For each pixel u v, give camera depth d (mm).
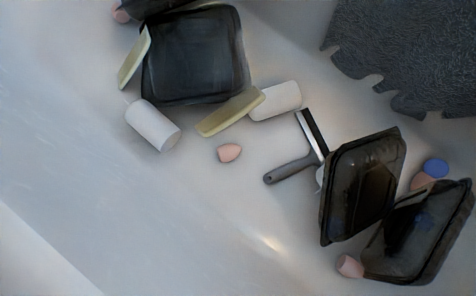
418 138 639
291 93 594
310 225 608
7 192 221
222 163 629
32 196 238
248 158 633
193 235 445
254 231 597
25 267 196
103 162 451
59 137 414
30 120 391
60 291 194
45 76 608
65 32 673
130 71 598
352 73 621
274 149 639
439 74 467
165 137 568
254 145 640
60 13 677
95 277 207
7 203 211
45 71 623
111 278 217
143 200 428
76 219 254
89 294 196
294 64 675
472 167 606
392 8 449
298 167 609
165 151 616
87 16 683
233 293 359
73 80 647
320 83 668
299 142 644
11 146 288
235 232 581
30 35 648
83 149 440
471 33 400
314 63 670
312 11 582
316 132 642
